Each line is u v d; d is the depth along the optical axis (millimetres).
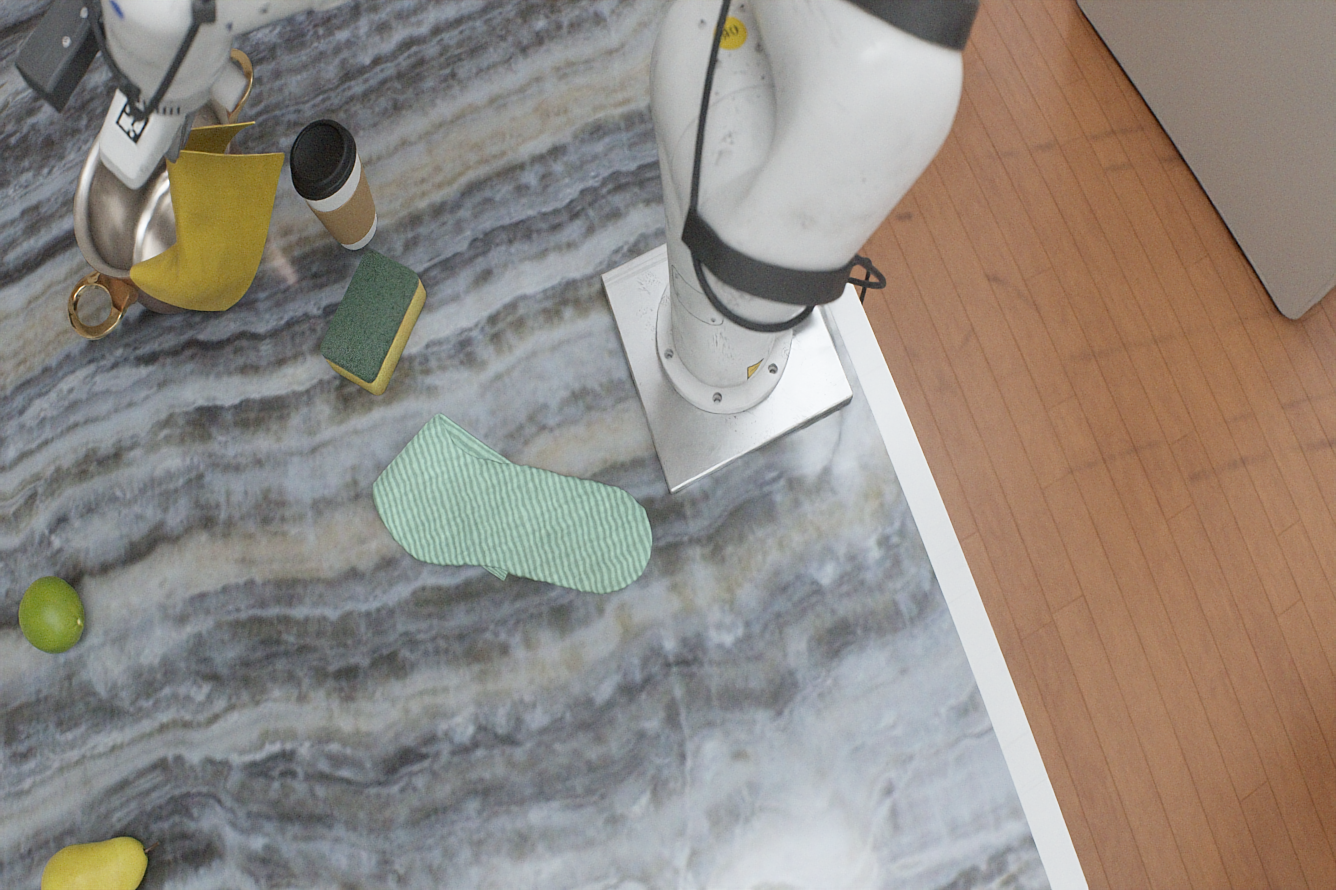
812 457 767
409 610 749
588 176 864
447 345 820
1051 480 1642
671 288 704
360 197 803
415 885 681
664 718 710
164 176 890
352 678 734
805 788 687
